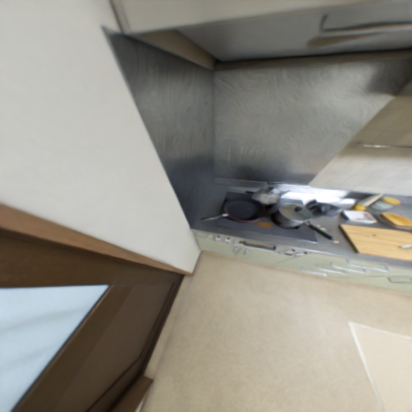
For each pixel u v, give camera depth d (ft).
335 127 2.058
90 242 0.702
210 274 4.185
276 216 2.546
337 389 2.534
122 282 1.557
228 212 2.727
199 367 2.775
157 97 0.932
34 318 0.871
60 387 1.119
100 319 1.367
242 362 2.813
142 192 1.038
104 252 0.801
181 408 2.419
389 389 2.520
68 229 0.590
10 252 0.673
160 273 2.564
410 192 2.744
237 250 3.460
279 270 4.229
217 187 3.694
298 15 0.646
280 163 2.818
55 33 0.441
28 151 0.446
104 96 0.624
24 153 0.439
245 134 2.451
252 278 4.067
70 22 0.467
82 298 1.166
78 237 0.638
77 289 1.103
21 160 0.436
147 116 0.887
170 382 2.639
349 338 3.046
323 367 2.737
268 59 1.537
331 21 0.715
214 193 3.478
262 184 3.428
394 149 2.141
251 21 0.689
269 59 1.534
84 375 1.381
